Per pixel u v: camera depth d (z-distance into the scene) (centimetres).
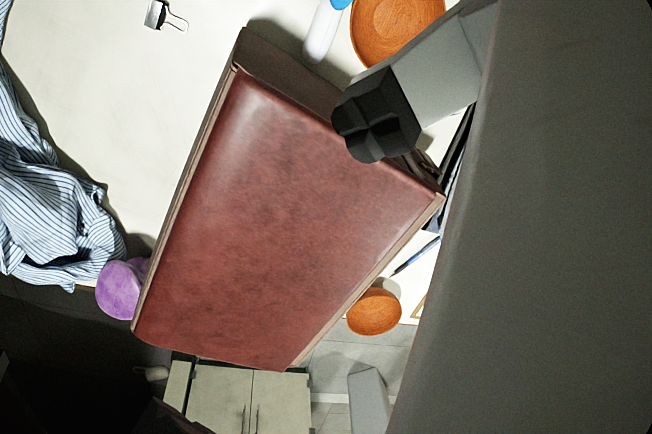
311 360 215.0
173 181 52.5
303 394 201.3
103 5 37.7
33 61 39.9
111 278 50.2
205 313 42.5
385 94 7.5
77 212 49.5
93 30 39.1
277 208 34.4
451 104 8.1
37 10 36.5
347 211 36.1
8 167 40.2
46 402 231.7
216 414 179.0
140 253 60.0
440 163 54.7
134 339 190.4
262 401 191.6
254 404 189.1
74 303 170.3
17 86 41.3
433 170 43.2
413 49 7.4
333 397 245.3
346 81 46.1
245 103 27.8
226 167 30.9
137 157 49.6
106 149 48.4
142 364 205.3
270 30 41.7
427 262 67.3
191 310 41.7
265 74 29.4
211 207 33.2
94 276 52.2
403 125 7.9
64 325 180.1
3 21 34.9
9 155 40.5
